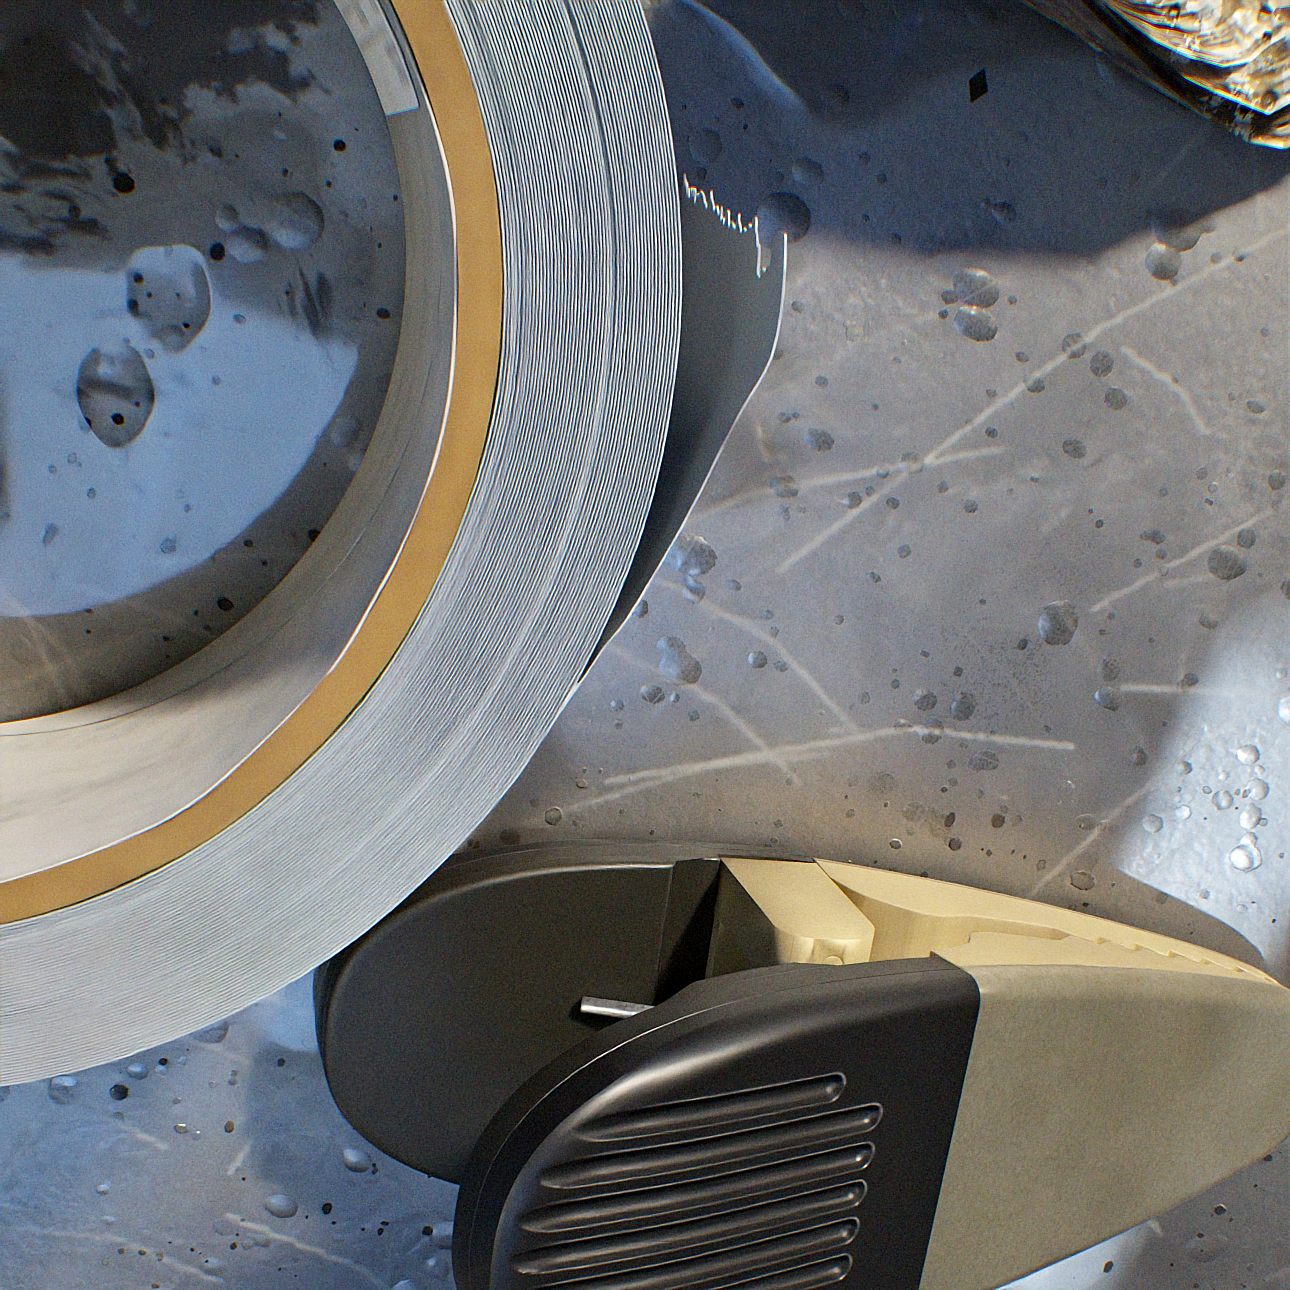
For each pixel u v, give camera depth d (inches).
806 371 7.23
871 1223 6.84
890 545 7.54
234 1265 8.11
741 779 7.77
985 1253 7.40
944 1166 6.97
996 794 8.00
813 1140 6.51
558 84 5.03
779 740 7.74
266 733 5.55
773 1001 6.33
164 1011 5.75
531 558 5.48
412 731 5.59
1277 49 6.46
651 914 7.45
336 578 6.22
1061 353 7.39
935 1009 6.63
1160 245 7.30
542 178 5.12
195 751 5.96
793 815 7.86
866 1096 6.58
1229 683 8.02
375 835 5.69
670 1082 6.04
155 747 6.25
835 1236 6.80
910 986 6.60
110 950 5.65
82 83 6.36
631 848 7.50
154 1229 7.98
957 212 7.12
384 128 6.64
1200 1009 7.63
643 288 5.28
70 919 5.60
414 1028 7.38
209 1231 8.03
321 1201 8.08
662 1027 6.17
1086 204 7.19
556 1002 7.49
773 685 7.65
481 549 5.44
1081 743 7.99
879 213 7.07
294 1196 8.05
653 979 7.55
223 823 5.58
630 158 5.14
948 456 7.45
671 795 7.74
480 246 5.14
